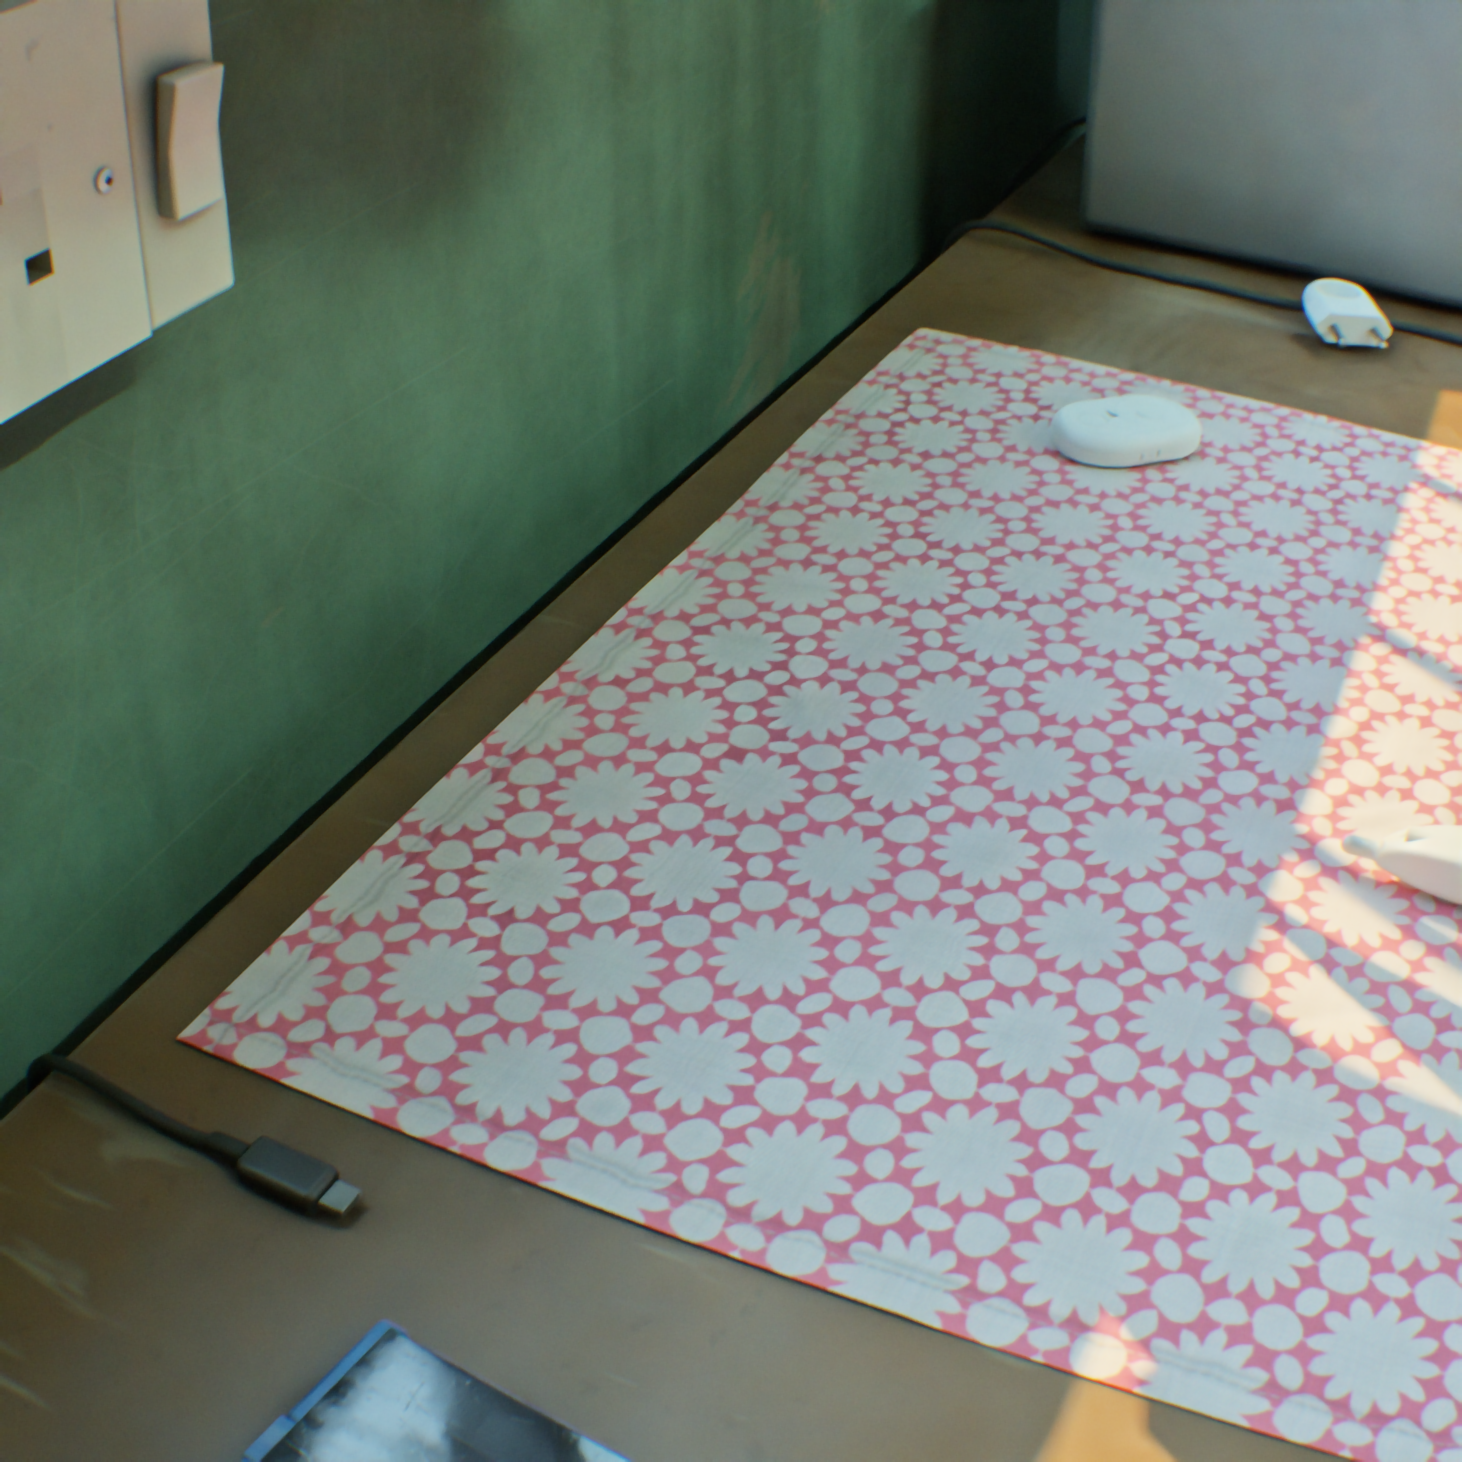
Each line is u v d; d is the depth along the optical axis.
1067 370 0.751
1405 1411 0.340
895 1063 0.427
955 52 0.960
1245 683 0.560
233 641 0.530
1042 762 0.525
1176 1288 0.370
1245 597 0.602
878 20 0.850
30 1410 0.341
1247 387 0.746
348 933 0.464
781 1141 0.407
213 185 0.409
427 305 0.575
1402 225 0.810
